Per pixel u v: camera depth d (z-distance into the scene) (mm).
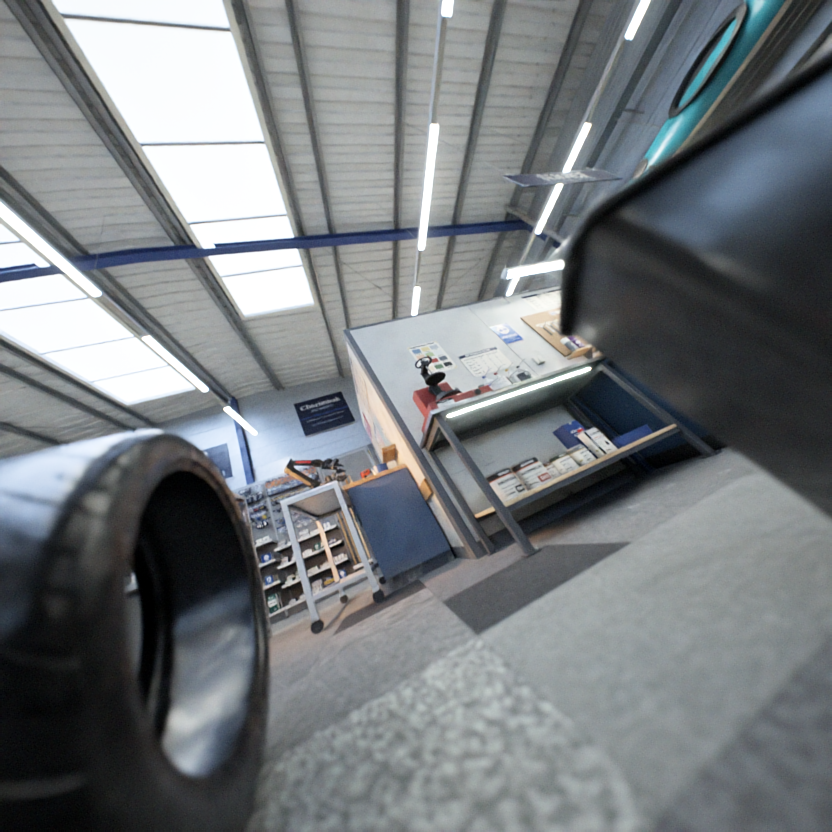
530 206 6232
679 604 420
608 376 1988
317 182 4695
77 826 193
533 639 507
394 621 1077
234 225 4744
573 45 4095
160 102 3399
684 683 292
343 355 8725
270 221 4899
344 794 352
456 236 6196
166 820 238
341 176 4696
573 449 1557
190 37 3111
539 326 2884
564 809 231
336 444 8020
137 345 5859
